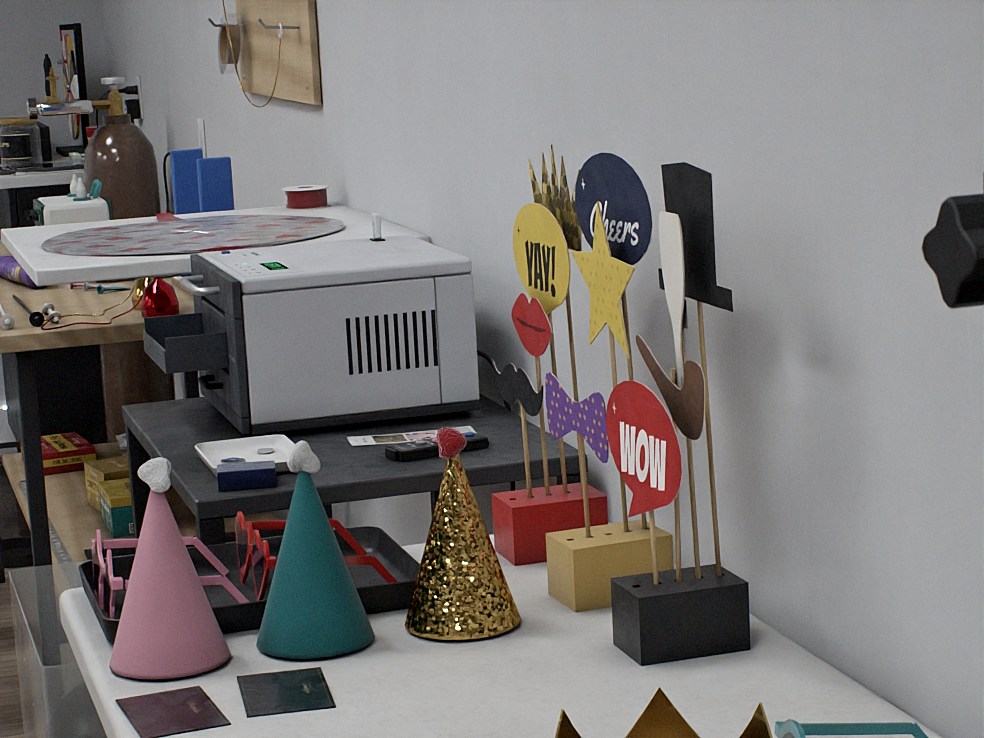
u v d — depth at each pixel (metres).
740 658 1.883
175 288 3.987
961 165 1.607
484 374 2.882
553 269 2.176
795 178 1.887
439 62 2.936
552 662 1.899
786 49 1.877
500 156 2.712
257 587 2.103
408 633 2.005
